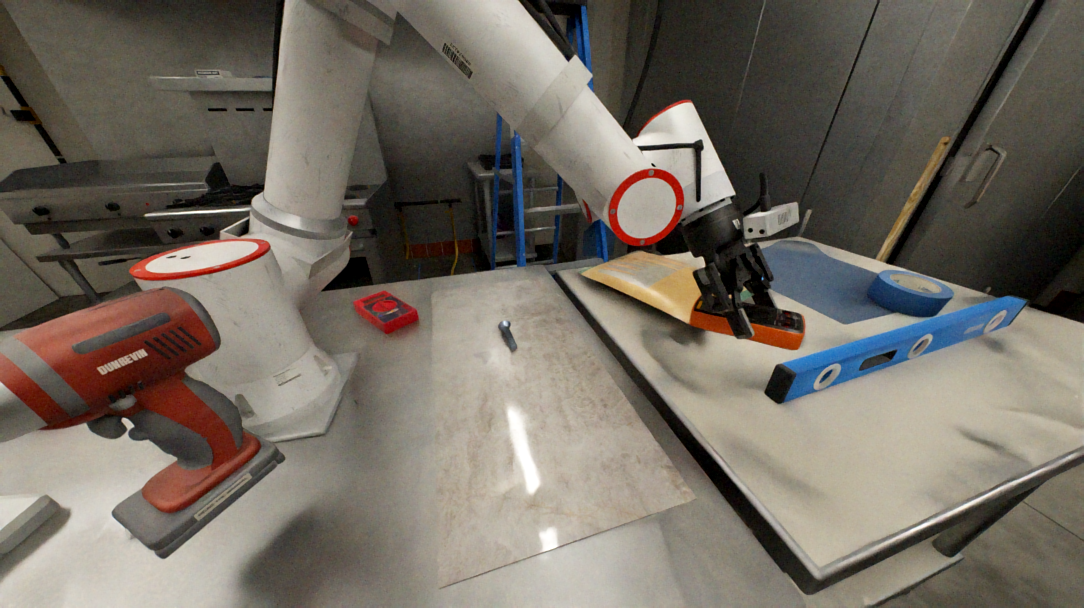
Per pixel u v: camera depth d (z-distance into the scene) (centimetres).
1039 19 118.9
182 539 25.7
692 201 41.9
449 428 42.4
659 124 42.3
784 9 165.8
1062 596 98.7
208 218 151.6
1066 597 98.5
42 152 228.5
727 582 28.5
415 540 31.5
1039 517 117.9
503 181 325.8
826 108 154.8
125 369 21.6
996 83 130.1
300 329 43.0
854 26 140.5
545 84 28.3
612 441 40.5
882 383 51.9
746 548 30.7
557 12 156.3
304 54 35.9
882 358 54.3
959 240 166.0
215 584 28.6
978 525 78.5
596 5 278.8
